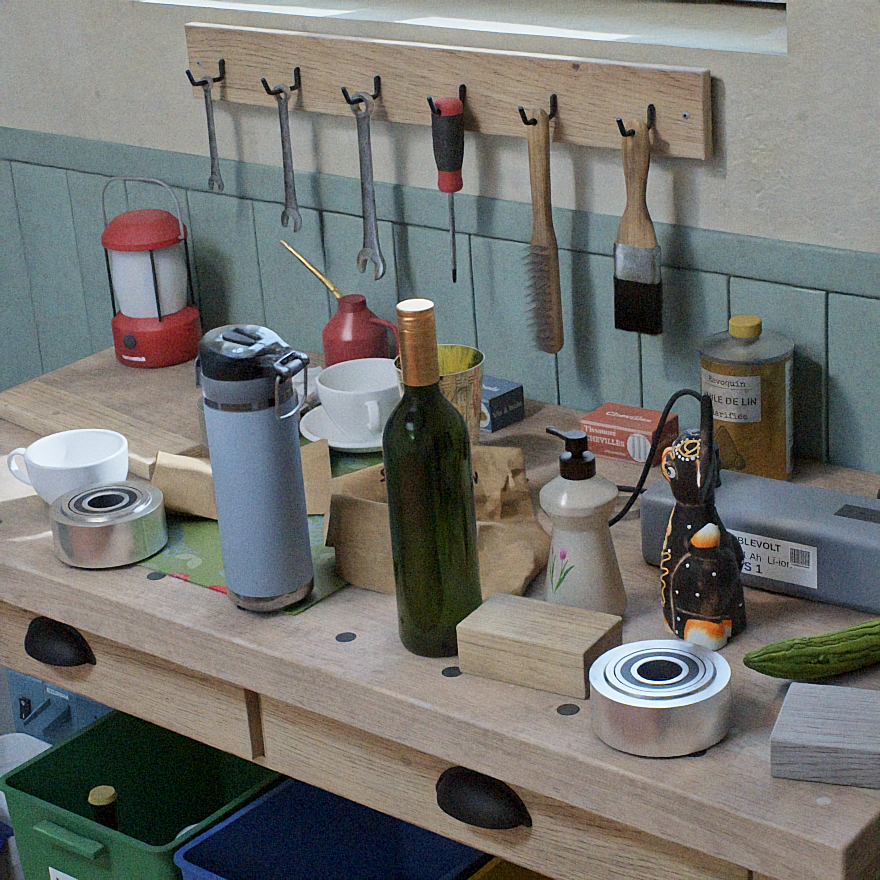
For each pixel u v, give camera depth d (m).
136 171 2.633
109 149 2.651
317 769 1.919
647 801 1.581
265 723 1.946
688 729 1.590
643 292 2.104
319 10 2.400
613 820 1.612
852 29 1.931
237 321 2.609
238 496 1.826
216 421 1.807
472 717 1.680
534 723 1.664
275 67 2.388
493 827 1.755
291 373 1.787
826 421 2.095
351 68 2.313
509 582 1.865
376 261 2.335
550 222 2.167
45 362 2.895
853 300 2.023
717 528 1.727
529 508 2.033
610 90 2.099
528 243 2.268
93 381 2.490
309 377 2.413
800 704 1.594
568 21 2.226
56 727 2.879
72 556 1.991
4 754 2.992
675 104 2.054
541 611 1.747
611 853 1.707
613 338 2.231
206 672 1.882
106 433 2.159
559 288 2.193
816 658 1.671
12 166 2.791
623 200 2.170
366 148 2.293
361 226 2.414
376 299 2.440
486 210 2.283
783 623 1.790
